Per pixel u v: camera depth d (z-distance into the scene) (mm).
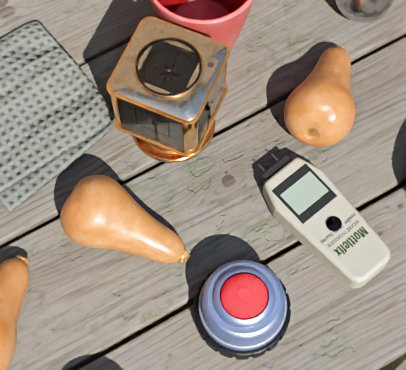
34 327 806
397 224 845
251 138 880
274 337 784
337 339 802
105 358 795
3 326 753
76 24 931
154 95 773
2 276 788
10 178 849
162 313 812
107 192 789
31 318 809
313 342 801
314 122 827
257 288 758
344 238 811
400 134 882
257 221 846
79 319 809
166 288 820
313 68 911
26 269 805
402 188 860
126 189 859
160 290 820
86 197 784
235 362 794
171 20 831
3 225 844
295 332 804
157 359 795
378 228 843
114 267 828
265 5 940
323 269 827
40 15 935
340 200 825
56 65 897
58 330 805
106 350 811
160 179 863
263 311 754
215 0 931
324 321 808
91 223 782
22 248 835
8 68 897
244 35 926
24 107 880
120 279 824
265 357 796
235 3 910
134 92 774
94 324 807
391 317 810
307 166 838
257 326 756
